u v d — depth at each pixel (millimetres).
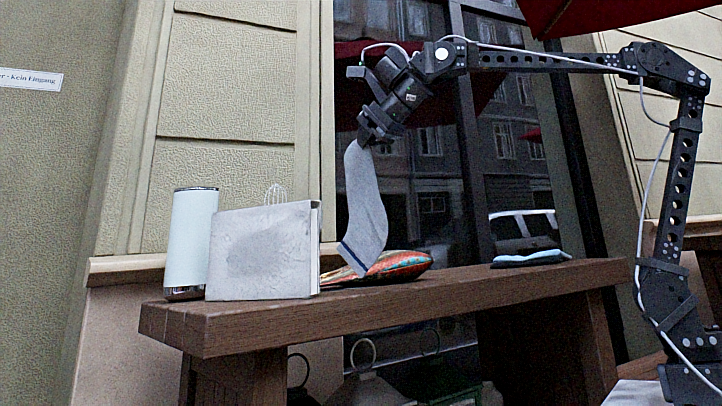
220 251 1008
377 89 1015
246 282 952
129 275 1156
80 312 1182
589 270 1243
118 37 1776
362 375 1053
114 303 1140
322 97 1705
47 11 1678
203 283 1049
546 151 2959
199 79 1487
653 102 2944
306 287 888
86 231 1417
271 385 792
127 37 1531
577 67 961
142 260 1169
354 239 924
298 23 1775
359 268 899
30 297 1371
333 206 1569
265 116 1559
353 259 909
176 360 1163
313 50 1761
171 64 1457
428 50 985
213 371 933
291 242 935
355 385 1036
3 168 1448
